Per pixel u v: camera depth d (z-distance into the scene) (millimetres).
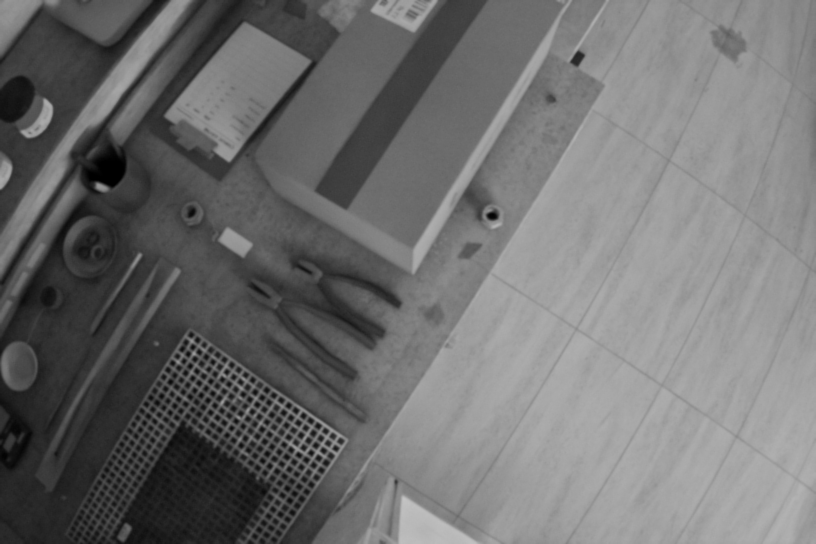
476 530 1741
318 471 910
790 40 2031
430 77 850
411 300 956
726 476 1748
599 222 1901
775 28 2039
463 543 1516
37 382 940
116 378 940
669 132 1954
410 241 809
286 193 939
